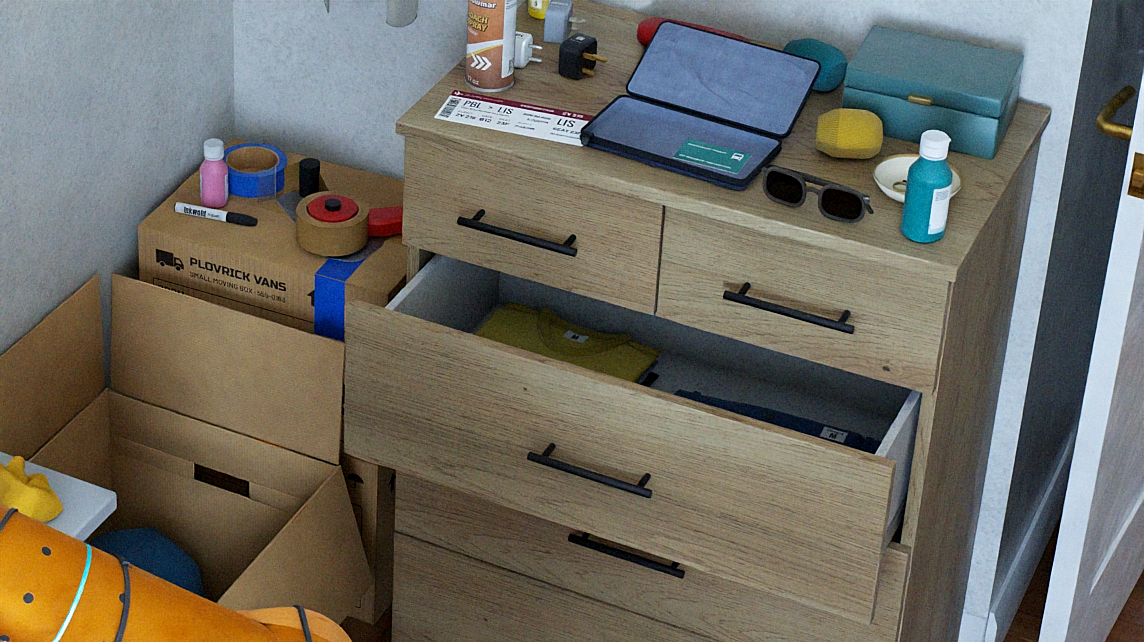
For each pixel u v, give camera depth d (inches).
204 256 144.10
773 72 126.66
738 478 118.49
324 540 139.13
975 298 122.97
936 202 115.70
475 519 136.26
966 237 117.31
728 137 125.42
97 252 144.86
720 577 129.62
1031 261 133.52
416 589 140.62
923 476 121.86
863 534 116.29
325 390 139.63
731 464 118.35
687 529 121.27
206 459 145.79
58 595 75.28
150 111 146.61
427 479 128.19
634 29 136.39
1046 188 131.32
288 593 135.90
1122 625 150.39
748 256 120.60
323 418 140.41
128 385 146.73
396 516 139.04
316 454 141.59
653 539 122.56
